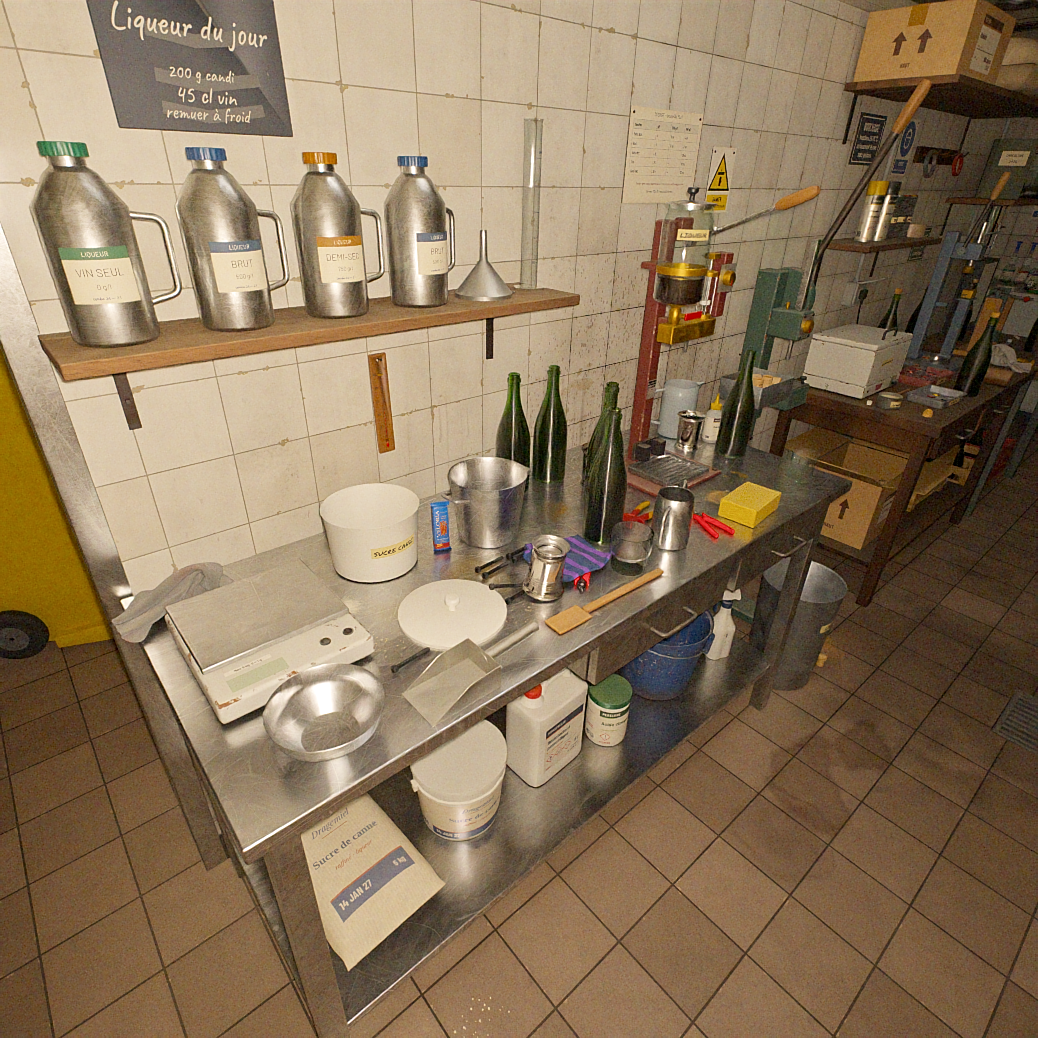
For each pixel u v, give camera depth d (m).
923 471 2.559
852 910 1.505
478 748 1.422
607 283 1.672
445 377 1.443
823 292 2.506
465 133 1.240
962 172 2.952
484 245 1.235
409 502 1.278
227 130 0.965
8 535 2.017
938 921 1.487
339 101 1.067
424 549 1.316
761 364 2.119
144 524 1.130
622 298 1.734
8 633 2.139
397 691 0.955
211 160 0.871
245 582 1.099
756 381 1.902
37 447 1.899
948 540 3.080
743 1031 1.287
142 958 1.383
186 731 0.879
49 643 2.283
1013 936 1.461
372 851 1.315
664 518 1.255
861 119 2.175
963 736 1.987
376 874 1.272
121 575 1.134
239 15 0.924
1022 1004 1.340
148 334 0.886
